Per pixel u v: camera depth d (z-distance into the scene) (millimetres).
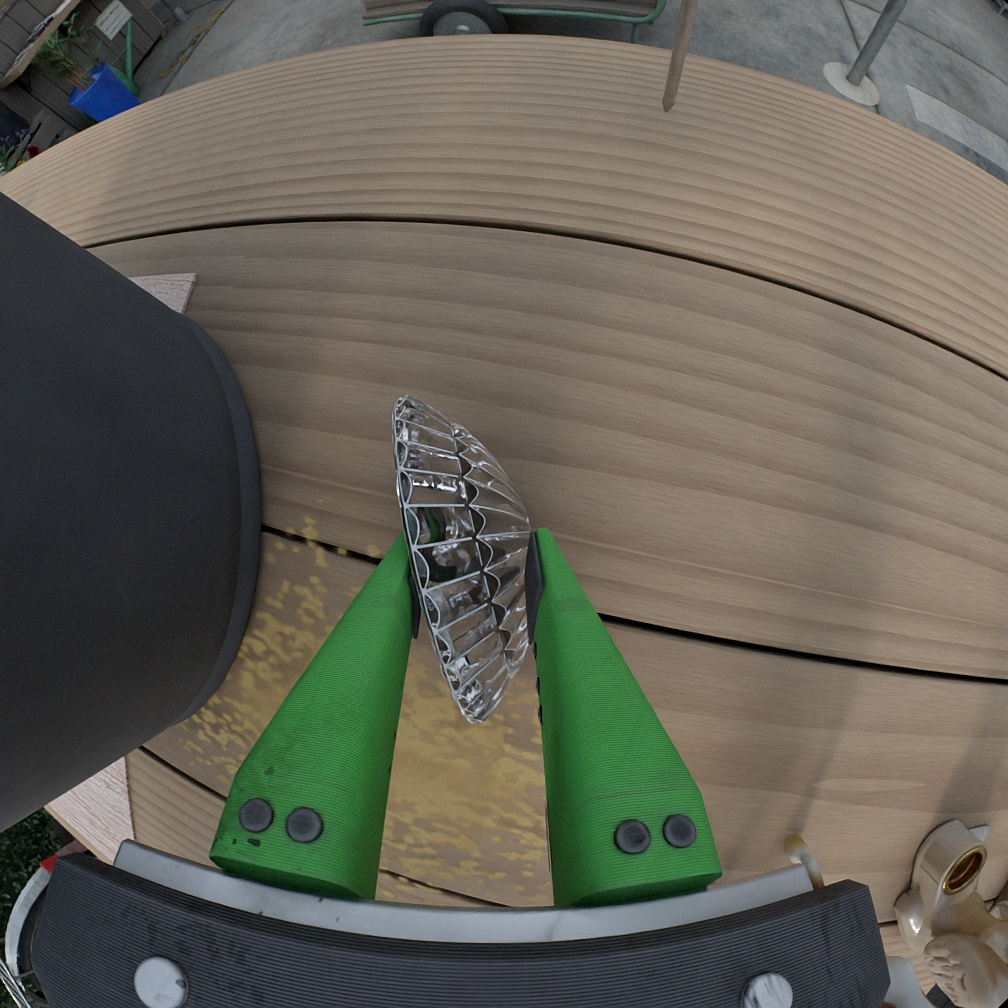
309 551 189
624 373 173
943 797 140
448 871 175
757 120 168
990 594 143
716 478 167
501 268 182
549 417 177
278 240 200
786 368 164
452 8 786
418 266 188
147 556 119
